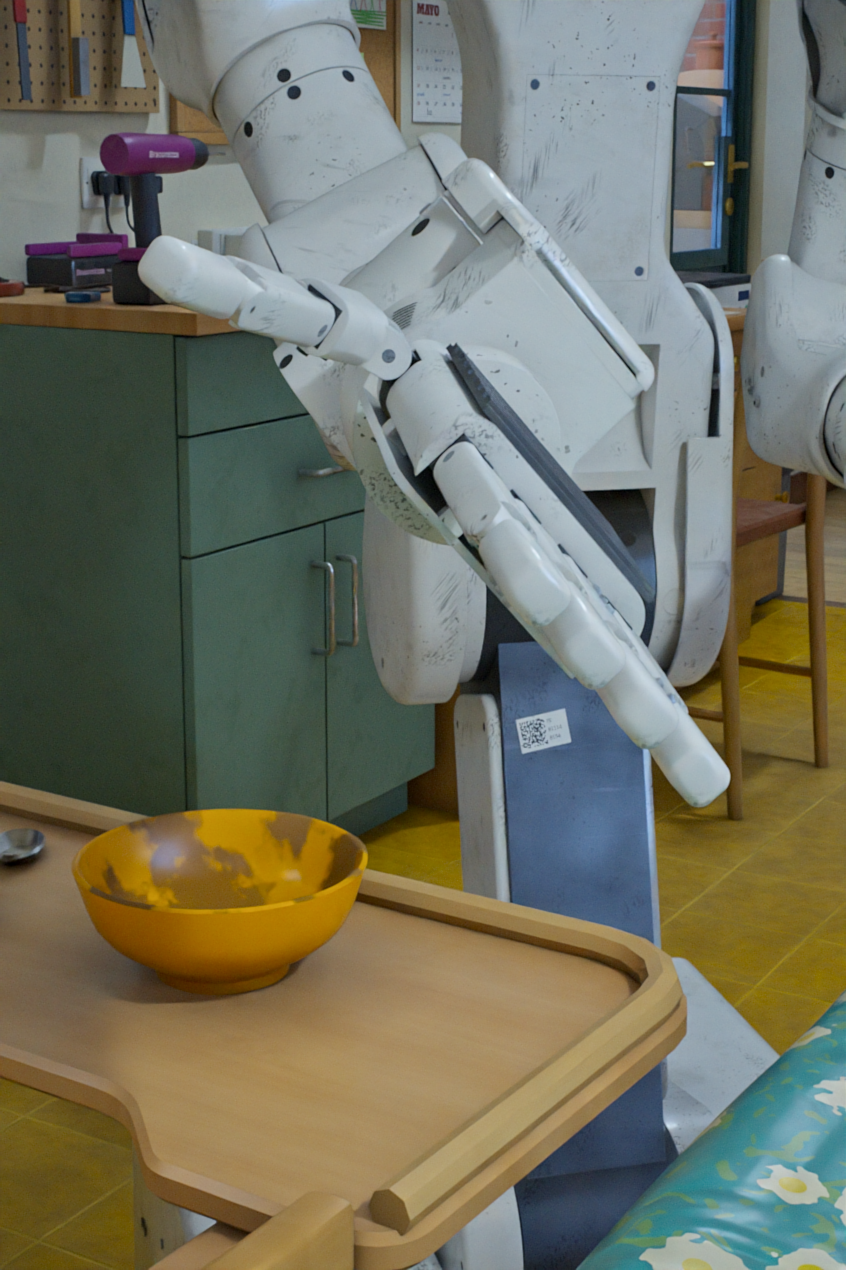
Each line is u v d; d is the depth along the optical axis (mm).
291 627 2937
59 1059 728
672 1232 584
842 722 3939
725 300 4548
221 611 2781
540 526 496
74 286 2989
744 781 3569
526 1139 673
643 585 535
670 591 1296
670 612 1301
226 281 455
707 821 3356
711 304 1279
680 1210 596
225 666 2805
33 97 3106
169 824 849
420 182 984
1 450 2848
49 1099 2367
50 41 3124
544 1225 1268
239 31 1046
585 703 1294
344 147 1025
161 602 2747
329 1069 722
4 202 3108
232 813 856
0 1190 2159
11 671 2921
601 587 527
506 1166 659
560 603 427
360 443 603
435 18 4134
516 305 595
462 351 549
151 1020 761
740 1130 647
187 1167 652
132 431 2716
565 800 1290
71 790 2904
